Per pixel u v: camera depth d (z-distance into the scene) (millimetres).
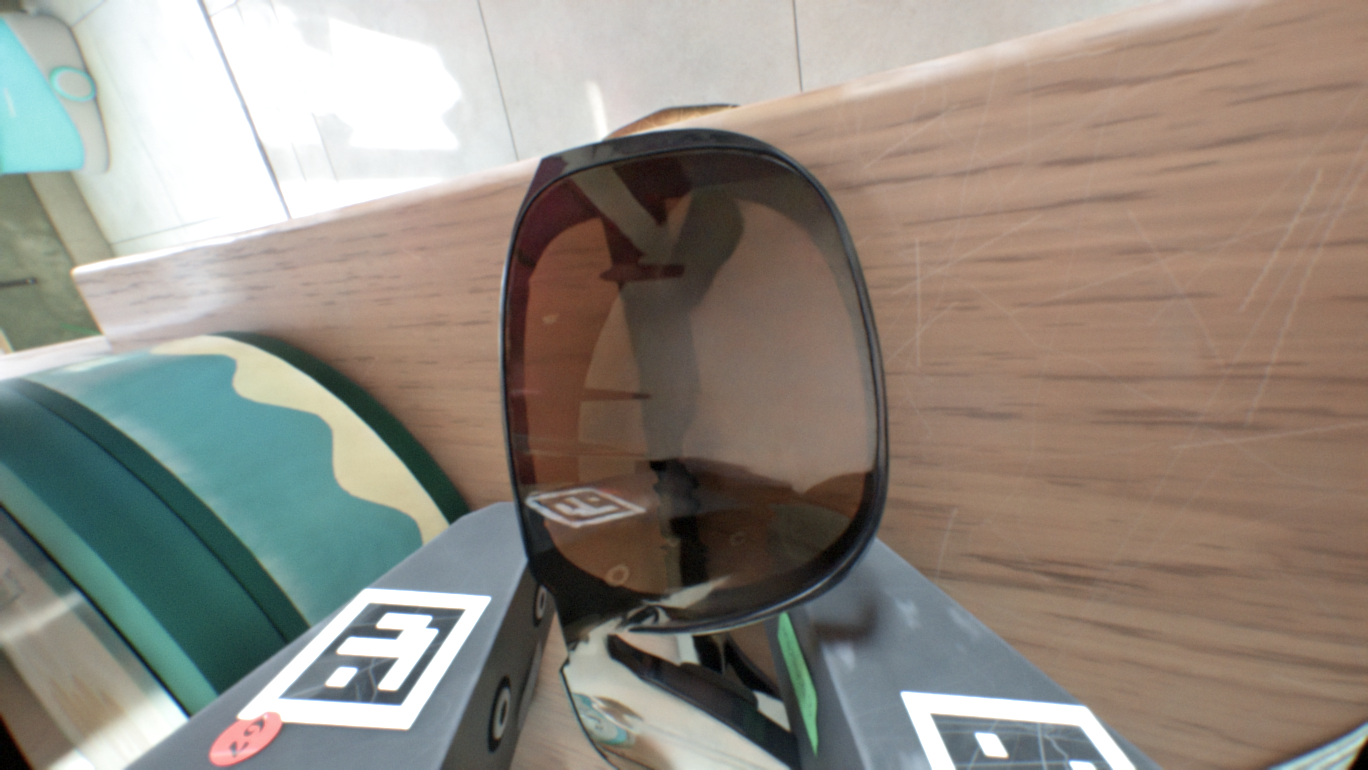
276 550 107
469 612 66
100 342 933
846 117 75
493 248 110
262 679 57
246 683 56
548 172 75
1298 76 56
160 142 1504
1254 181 60
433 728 51
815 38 754
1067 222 69
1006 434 81
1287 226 61
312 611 107
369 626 64
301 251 138
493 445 133
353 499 122
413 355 134
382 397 146
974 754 51
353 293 135
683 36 826
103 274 188
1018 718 55
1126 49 61
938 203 74
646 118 182
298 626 104
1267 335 65
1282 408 67
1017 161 68
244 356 140
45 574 96
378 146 1172
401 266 124
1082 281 70
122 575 91
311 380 139
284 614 103
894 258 79
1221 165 61
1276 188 60
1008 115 67
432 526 133
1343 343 62
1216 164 61
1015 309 75
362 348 142
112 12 1385
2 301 1637
